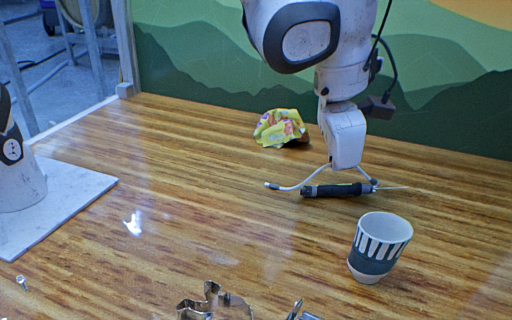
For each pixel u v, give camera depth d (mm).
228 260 661
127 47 1112
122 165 898
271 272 639
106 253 677
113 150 951
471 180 837
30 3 6894
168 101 1174
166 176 861
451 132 908
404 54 850
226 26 983
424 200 784
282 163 897
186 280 628
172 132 1020
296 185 829
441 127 911
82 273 642
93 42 2492
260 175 860
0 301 599
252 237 705
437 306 584
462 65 816
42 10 4954
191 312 555
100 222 742
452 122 893
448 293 602
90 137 1004
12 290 616
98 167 892
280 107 1058
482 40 776
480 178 843
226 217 749
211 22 994
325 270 641
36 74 4118
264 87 1042
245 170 876
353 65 572
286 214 754
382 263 566
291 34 525
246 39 982
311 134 1004
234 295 603
